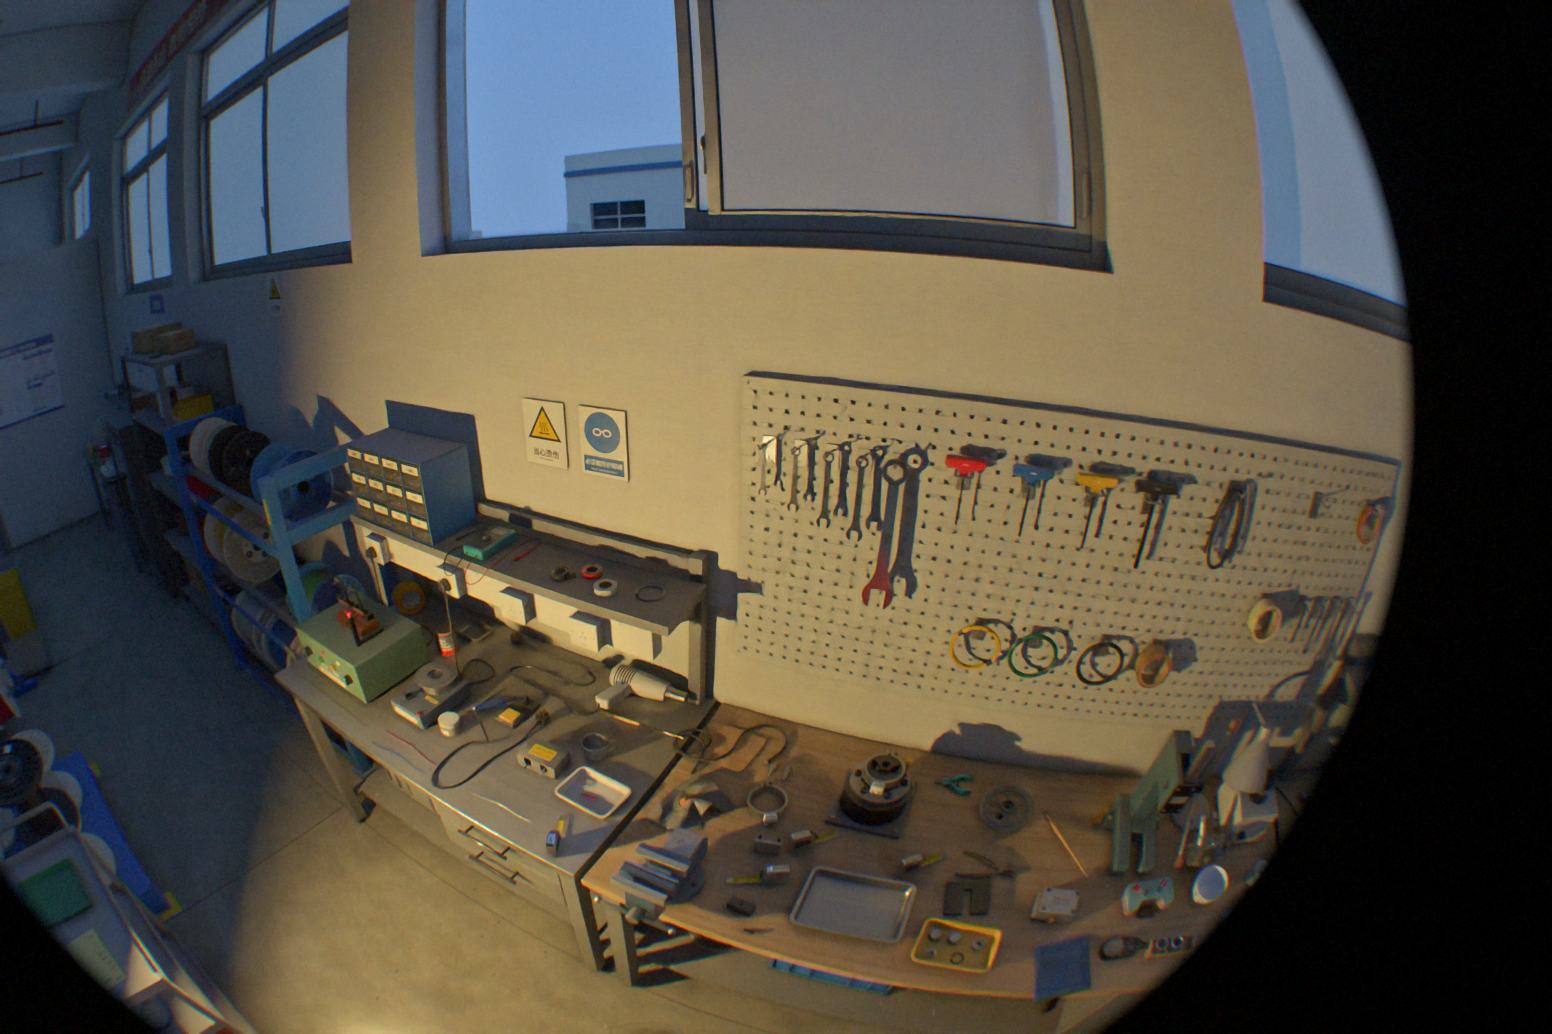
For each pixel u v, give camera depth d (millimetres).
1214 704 927
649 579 1669
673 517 1690
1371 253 575
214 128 2892
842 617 1473
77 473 4609
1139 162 871
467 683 1803
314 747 2480
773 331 1410
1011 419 1149
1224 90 687
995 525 1217
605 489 1785
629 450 1706
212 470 2521
